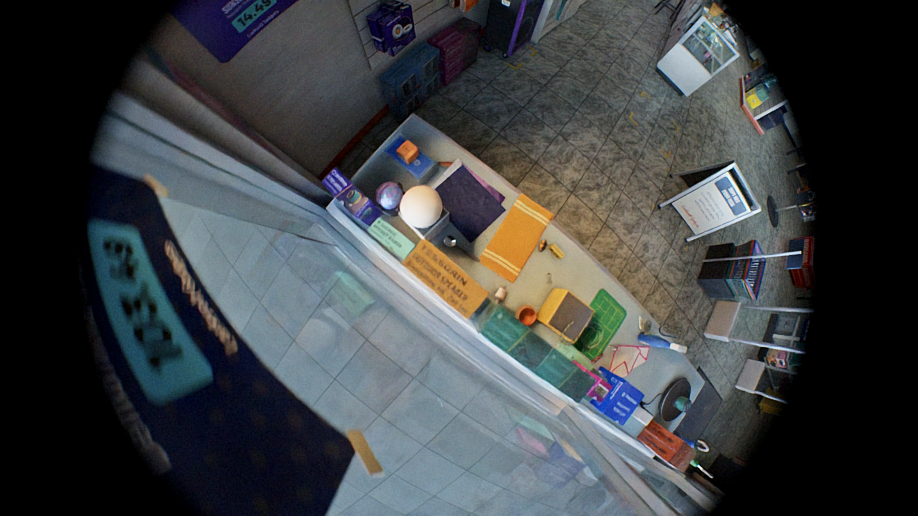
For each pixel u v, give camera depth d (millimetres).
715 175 1087
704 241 1642
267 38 606
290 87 887
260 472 91
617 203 1656
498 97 1718
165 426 63
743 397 1482
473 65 1745
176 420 72
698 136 1743
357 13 825
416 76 1379
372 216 997
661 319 1581
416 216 740
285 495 89
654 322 1038
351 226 1050
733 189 1022
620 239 1632
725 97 1839
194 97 335
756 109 1684
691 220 1467
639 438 956
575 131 1702
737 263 1234
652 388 1006
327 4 678
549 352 605
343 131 1455
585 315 905
